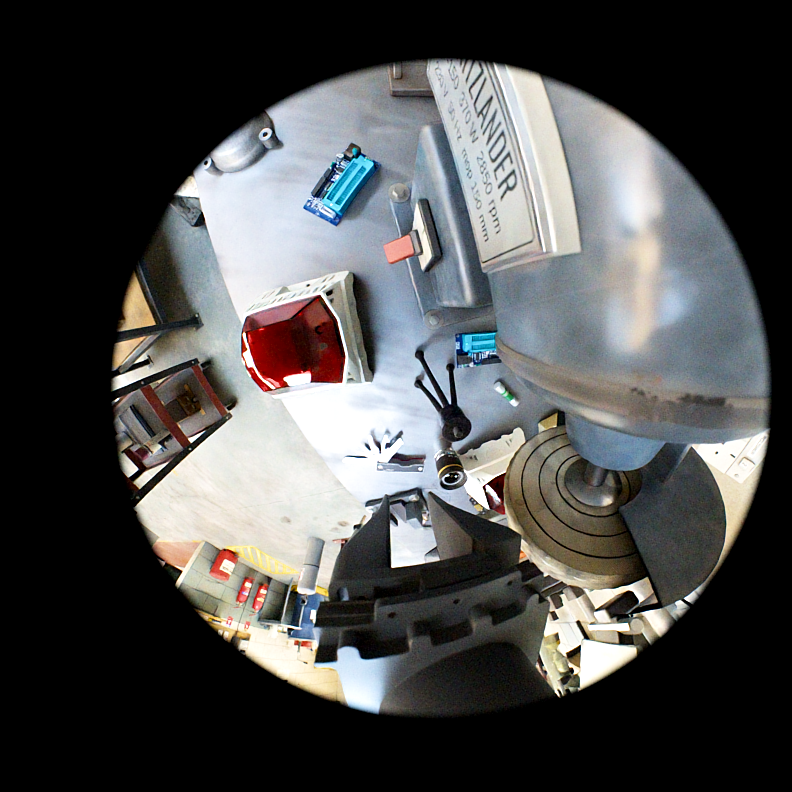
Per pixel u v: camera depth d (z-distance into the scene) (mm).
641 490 90
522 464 163
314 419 248
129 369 526
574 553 88
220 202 108
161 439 471
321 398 239
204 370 846
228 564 1517
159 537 1347
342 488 1483
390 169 145
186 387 724
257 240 143
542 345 51
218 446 1071
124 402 390
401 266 196
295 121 92
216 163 82
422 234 119
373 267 190
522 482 149
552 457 163
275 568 2036
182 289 620
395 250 139
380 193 156
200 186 90
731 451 132
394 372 247
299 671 1396
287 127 93
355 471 301
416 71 82
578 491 121
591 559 80
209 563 1398
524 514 123
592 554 84
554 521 112
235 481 1234
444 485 254
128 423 415
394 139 128
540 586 51
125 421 404
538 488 139
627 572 65
